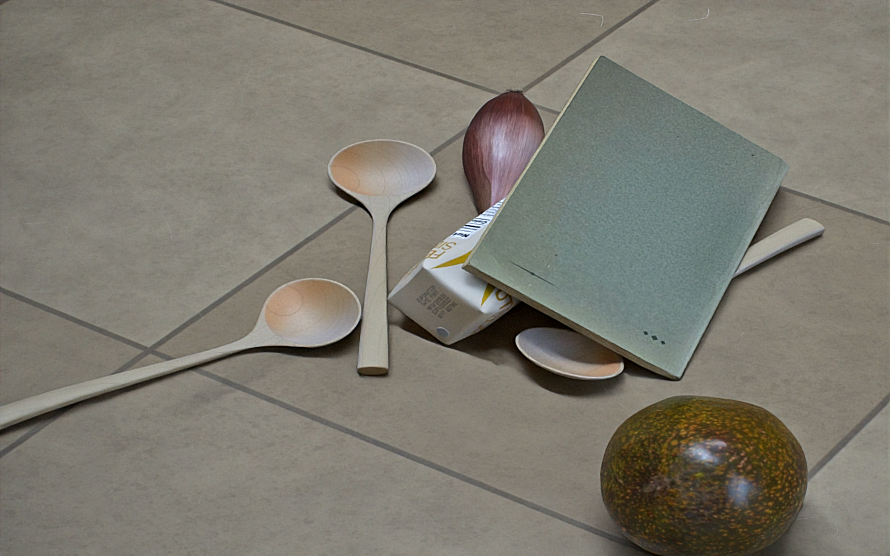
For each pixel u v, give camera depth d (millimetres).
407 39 1187
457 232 991
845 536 919
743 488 853
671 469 854
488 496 932
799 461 875
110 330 1004
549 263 981
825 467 950
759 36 1198
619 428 891
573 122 1026
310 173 1096
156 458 943
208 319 1012
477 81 1159
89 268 1037
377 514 922
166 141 1113
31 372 982
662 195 1031
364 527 916
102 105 1135
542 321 1017
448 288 971
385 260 1038
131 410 965
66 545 904
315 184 1090
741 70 1173
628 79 1055
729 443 856
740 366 997
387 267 1043
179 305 1019
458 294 971
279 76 1158
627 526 869
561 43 1188
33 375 980
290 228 1063
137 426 958
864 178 1105
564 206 1000
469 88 1154
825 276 1046
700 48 1188
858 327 1019
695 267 1020
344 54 1175
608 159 1026
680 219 1029
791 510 872
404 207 1078
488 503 929
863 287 1041
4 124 1121
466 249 978
